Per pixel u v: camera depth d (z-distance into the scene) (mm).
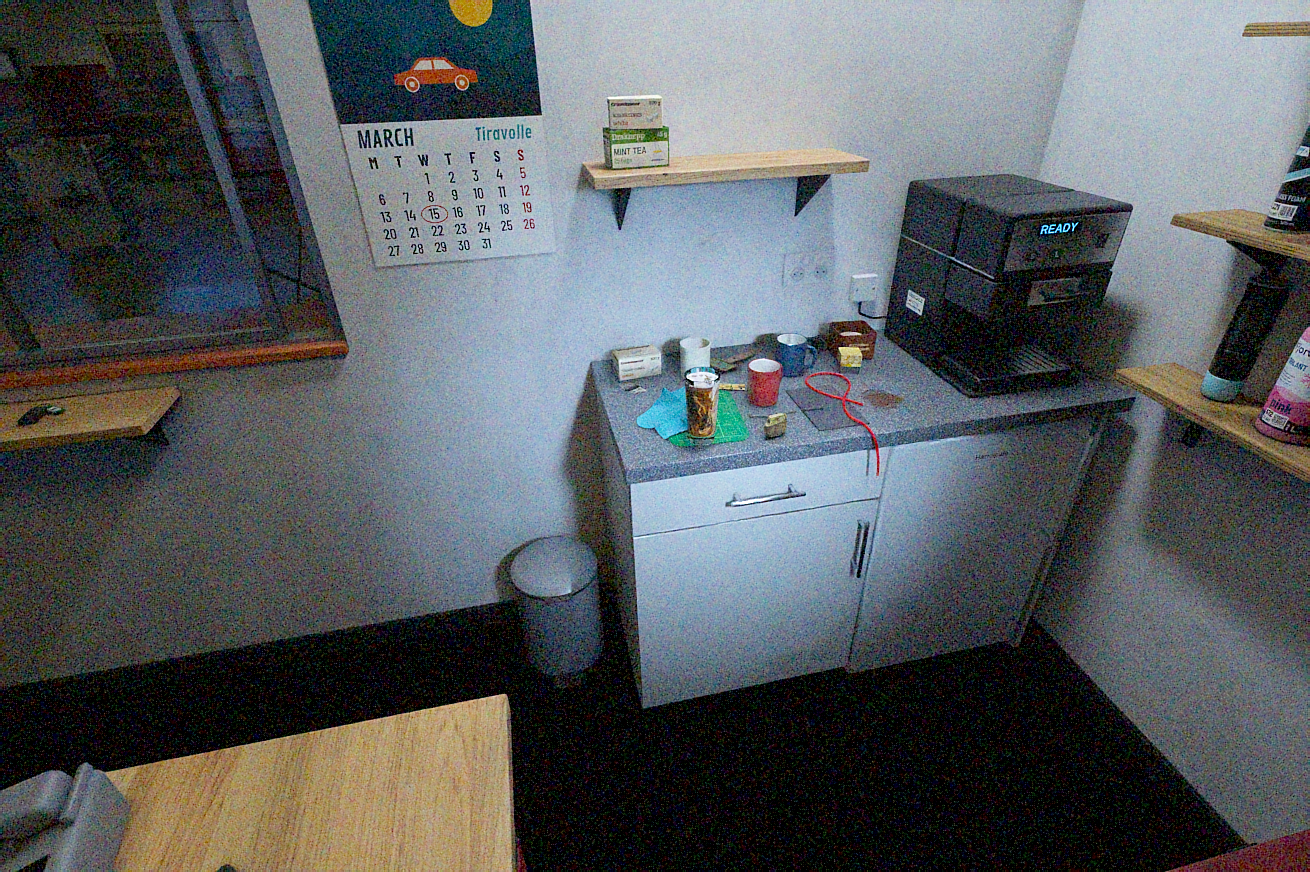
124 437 1461
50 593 1771
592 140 1490
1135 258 1532
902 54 1541
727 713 1861
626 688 1940
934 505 1624
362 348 1617
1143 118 1467
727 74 1481
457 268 1569
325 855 656
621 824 1604
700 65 1459
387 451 1774
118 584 1802
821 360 1740
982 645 1986
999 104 1653
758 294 1777
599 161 1510
